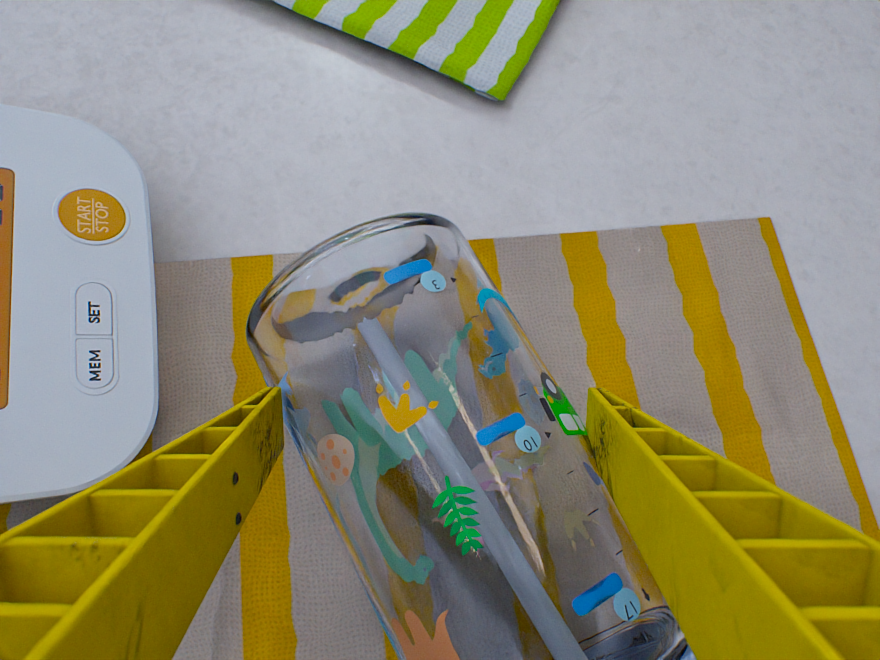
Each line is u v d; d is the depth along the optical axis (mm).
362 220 257
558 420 164
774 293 262
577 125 283
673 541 111
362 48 287
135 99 267
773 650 78
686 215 272
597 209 269
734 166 283
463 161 271
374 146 270
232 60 278
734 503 107
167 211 251
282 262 247
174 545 102
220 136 265
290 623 204
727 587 90
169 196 253
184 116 266
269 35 285
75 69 270
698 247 266
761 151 287
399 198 262
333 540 213
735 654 88
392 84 282
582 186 272
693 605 102
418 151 271
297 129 269
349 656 202
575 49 298
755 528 108
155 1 286
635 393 241
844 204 281
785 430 242
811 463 238
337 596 208
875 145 294
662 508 116
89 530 108
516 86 288
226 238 249
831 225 277
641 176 277
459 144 274
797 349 254
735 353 251
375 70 284
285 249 250
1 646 76
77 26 277
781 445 239
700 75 300
